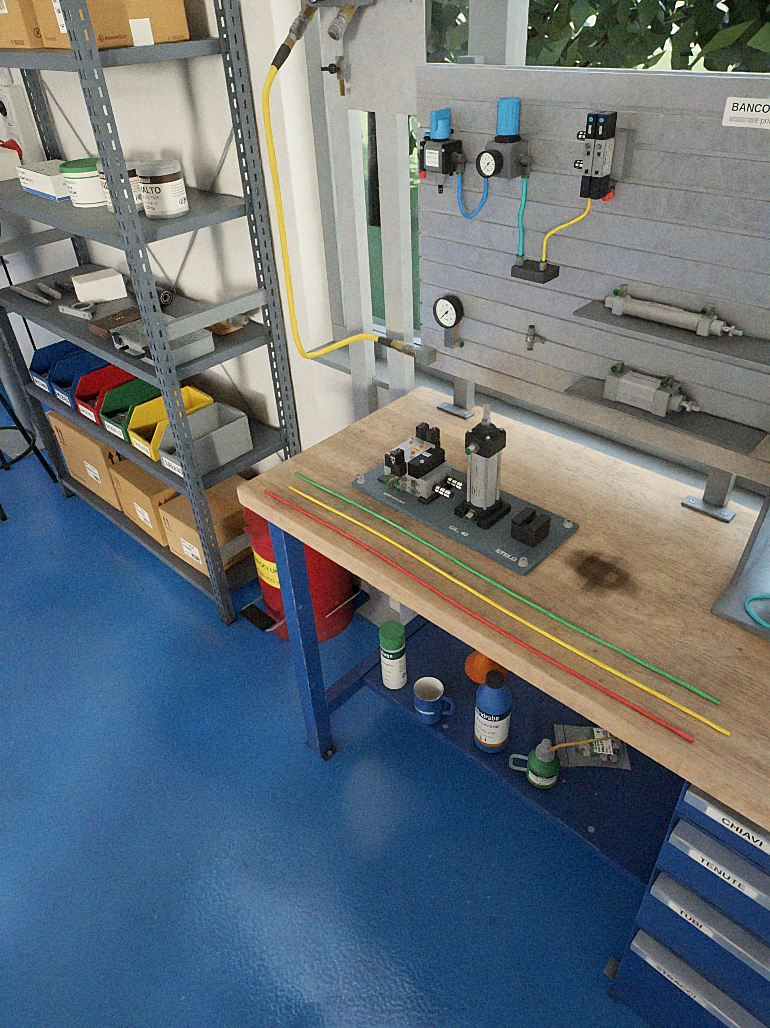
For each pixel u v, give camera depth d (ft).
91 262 9.007
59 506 9.885
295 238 6.175
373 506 4.533
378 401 6.423
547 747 5.358
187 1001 4.966
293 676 7.255
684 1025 4.248
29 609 8.241
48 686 7.304
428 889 5.497
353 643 7.577
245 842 5.870
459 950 5.143
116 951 5.248
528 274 4.231
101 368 8.291
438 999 4.903
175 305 7.620
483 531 4.224
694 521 4.257
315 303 6.578
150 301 5.714
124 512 9.028
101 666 7.487
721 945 3.473
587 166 3.651
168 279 8.007
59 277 8.576
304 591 5.340
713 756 2.995
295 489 4.695
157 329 5.855
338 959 5.134
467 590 3.874
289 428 7.392
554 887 5.464
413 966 5.074
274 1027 4.818
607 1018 4.767
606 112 3.501
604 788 5.462
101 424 8.024
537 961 5.062
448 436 5.178
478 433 3.991
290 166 5.816
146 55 5.107
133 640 7.766
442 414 5.442
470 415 5.371
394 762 6.402
